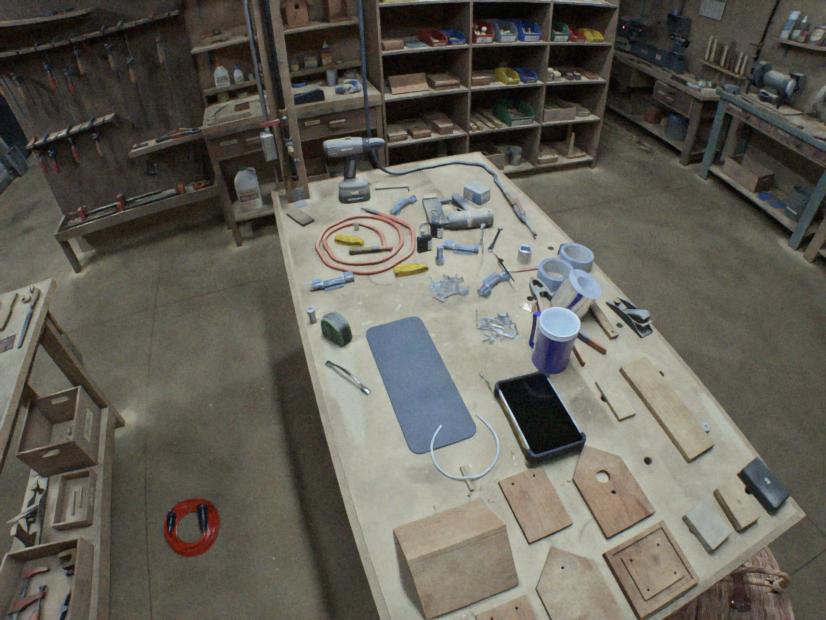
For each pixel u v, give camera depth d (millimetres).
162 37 2379
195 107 2770
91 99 2435
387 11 2784
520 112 3400
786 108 2907
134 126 2679
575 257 1467
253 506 1737
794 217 2950
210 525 1640
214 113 2594
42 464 1538
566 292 1206
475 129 3167
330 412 1071
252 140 2568
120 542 1573
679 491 874
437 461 972
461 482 934
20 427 1957
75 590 1200
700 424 992
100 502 1535
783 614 1073
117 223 2814
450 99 3257
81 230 2728
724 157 3897
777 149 3265
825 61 2665
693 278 2684
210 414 2066
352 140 1593
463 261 1468
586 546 812
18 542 1381
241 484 1808
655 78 4184
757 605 1091
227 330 2469
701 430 959
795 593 1320
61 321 2557
